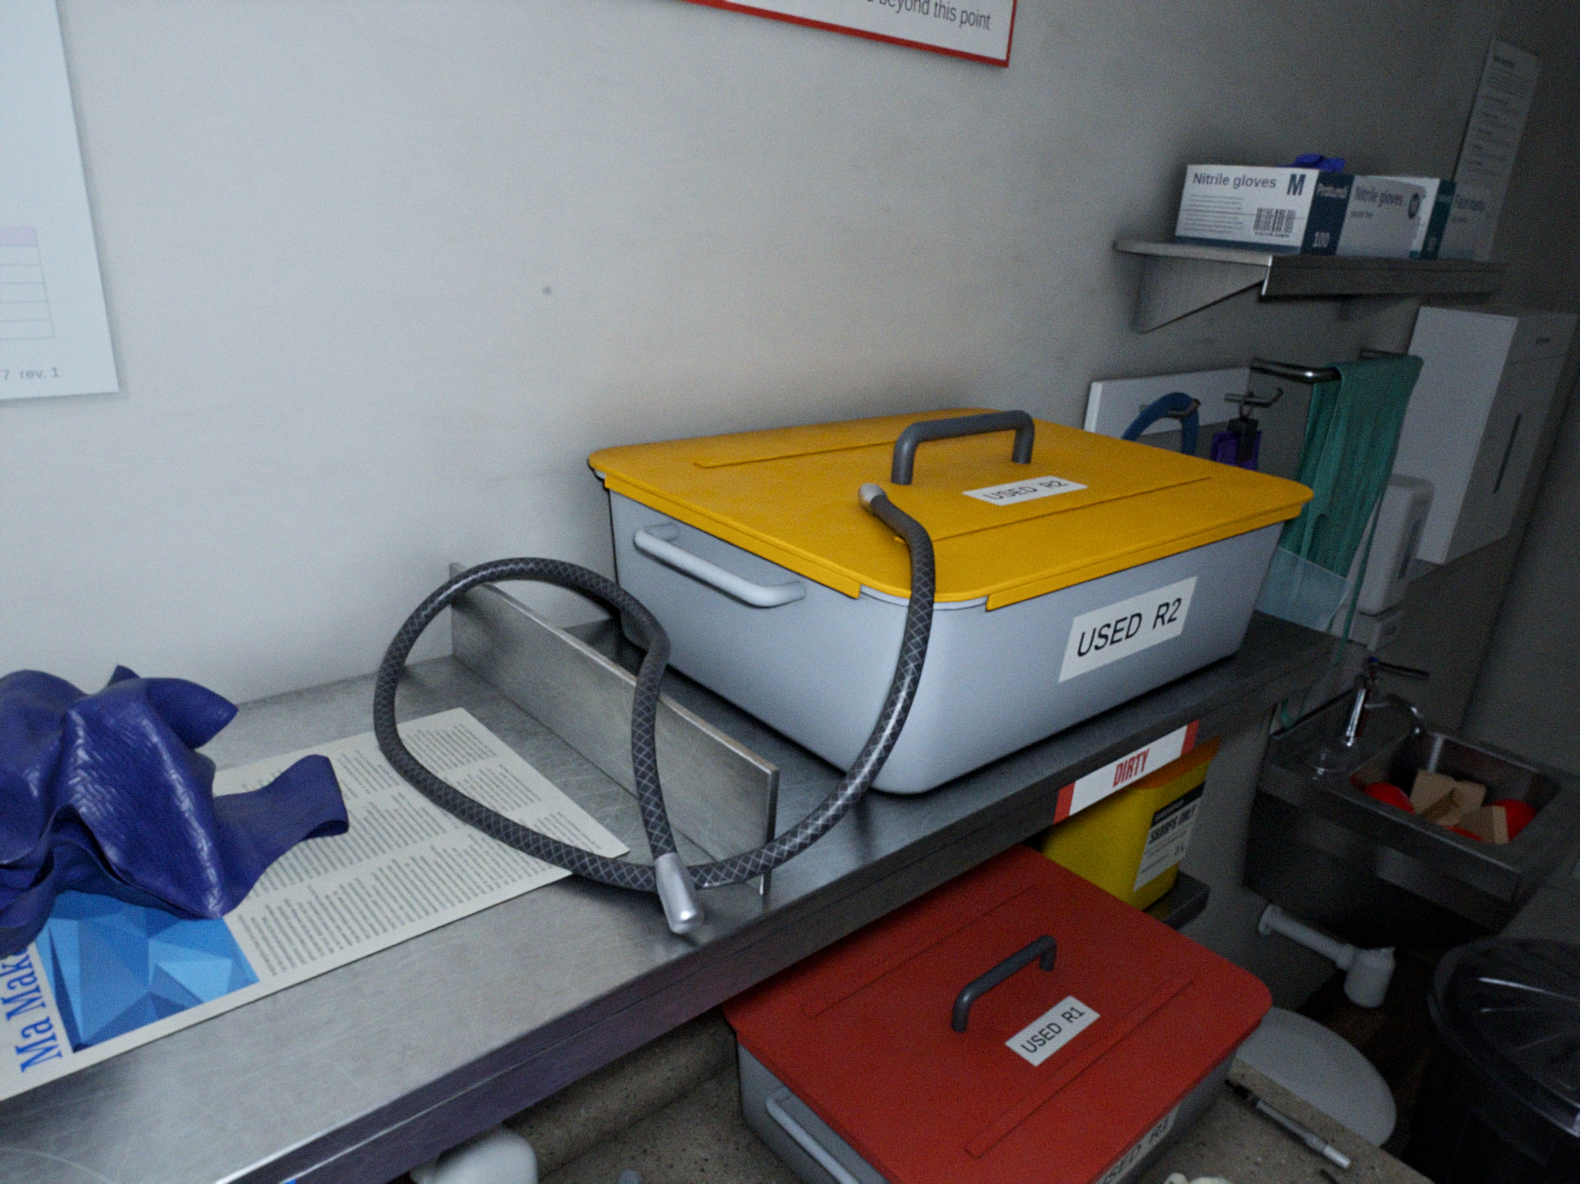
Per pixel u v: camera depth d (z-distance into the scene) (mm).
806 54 705
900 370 858
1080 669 605
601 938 429
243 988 388
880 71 750
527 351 639
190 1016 374
